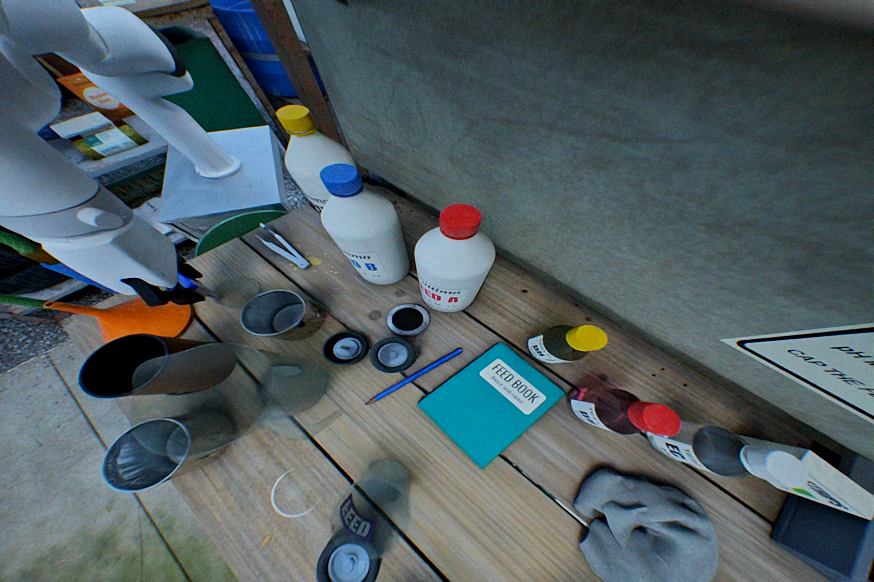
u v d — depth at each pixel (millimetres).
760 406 419
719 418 352
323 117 776
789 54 126
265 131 888
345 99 377
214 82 1332
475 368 366
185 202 732
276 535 290
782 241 186
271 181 776
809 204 163
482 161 306
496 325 409
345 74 335
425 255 258
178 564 873
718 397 365
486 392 352
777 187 166
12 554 876
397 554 285
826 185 152
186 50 1192
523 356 387
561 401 359
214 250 468
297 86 689
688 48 144
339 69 335
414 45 244
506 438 327
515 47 195
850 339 209
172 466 306
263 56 1293
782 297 216
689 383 373
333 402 355
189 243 1481
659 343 454
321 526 295
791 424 407
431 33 226
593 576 279
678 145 180
